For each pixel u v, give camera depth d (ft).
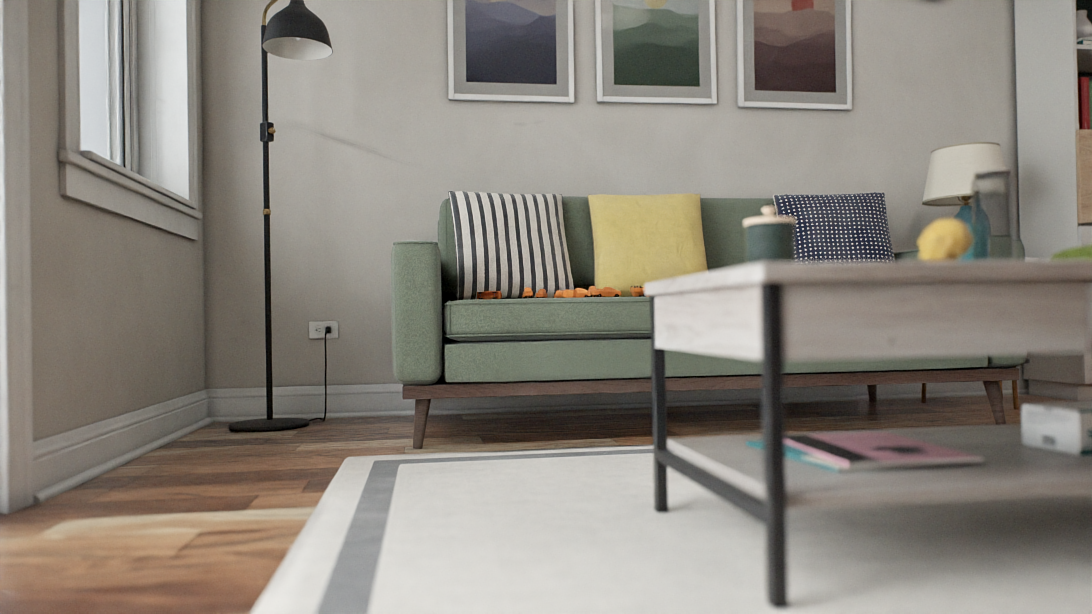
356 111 10.428
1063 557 3.907
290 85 10.311
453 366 7.557
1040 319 3.484
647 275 9.208
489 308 7.599
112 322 7.150
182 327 9.185
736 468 3.953
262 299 10.230
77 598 3.599
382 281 10.451
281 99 10.293
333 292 10.359
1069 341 3.503
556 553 4.127
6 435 5.273
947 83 11.655
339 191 10.385
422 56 10.560
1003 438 4.737
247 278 10.206
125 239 7.491
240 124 10.216
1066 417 4.211
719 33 11.160
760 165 11.224
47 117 5.982
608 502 5.244
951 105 11.660
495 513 5.005
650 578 3.706
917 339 3.398
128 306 7.539
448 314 7.592
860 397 11.304
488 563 3.977
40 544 4.509
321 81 10.368
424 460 6.959
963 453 4.021
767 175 11.238
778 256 4.344
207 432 9.100
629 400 10.865
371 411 10.366
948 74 11.659
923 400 10.776
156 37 9.366
